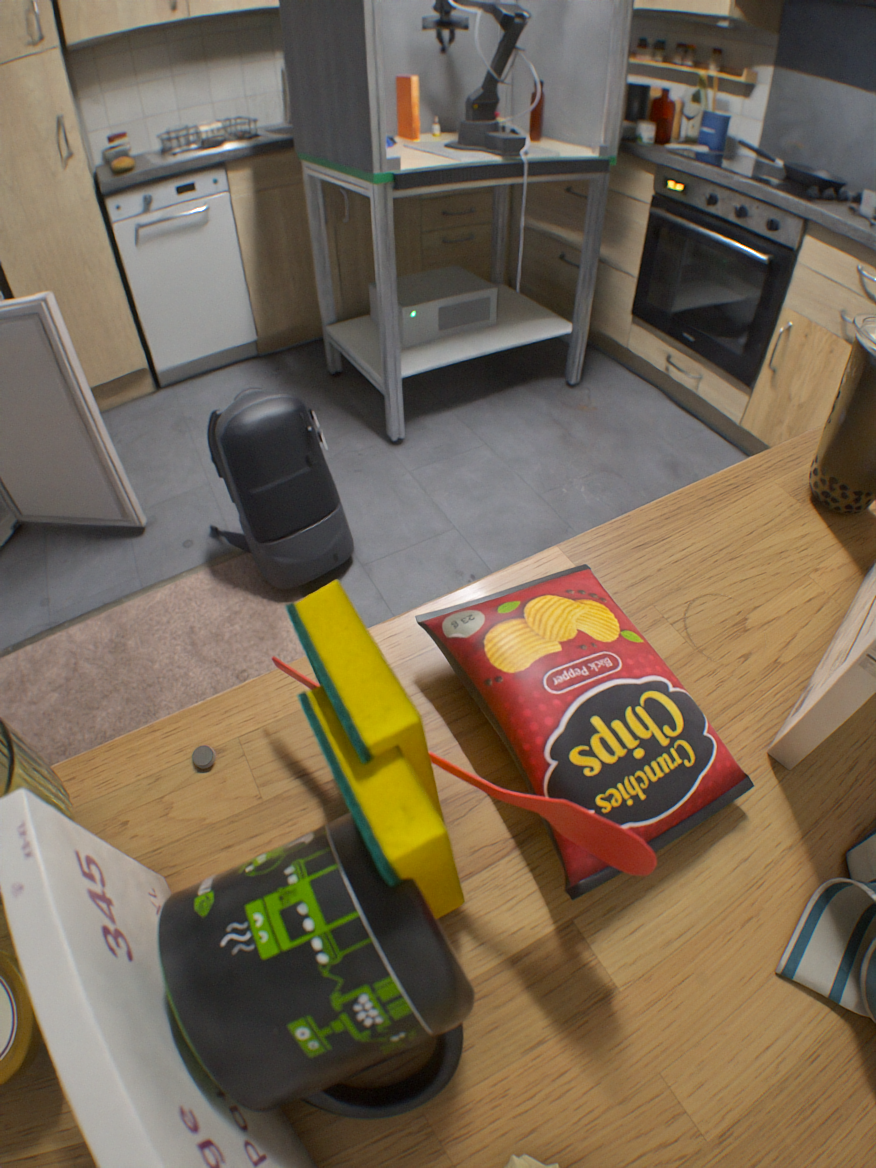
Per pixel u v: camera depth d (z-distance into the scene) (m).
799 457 0.467
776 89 1.502
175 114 1.897
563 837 0.239
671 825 0.250
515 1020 0.216
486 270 2.589
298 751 0.304
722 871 0.253
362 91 1.118
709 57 1.645
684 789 0.251
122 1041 0.123
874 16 1.043
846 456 0.373
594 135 1.551
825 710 0.245
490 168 1.358
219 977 0.154
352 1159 0.176
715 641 0.343
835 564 0.383
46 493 1.590
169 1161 0.099
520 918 0.246
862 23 1.091
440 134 1.748
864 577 0.374
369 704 0.188
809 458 0.467
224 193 1.810
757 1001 0.209
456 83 1.662
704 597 0.366
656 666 0.291
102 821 0.275
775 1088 0.181
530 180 1.474
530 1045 0.208
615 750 0.256
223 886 0.184
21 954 0.127
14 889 0.140
